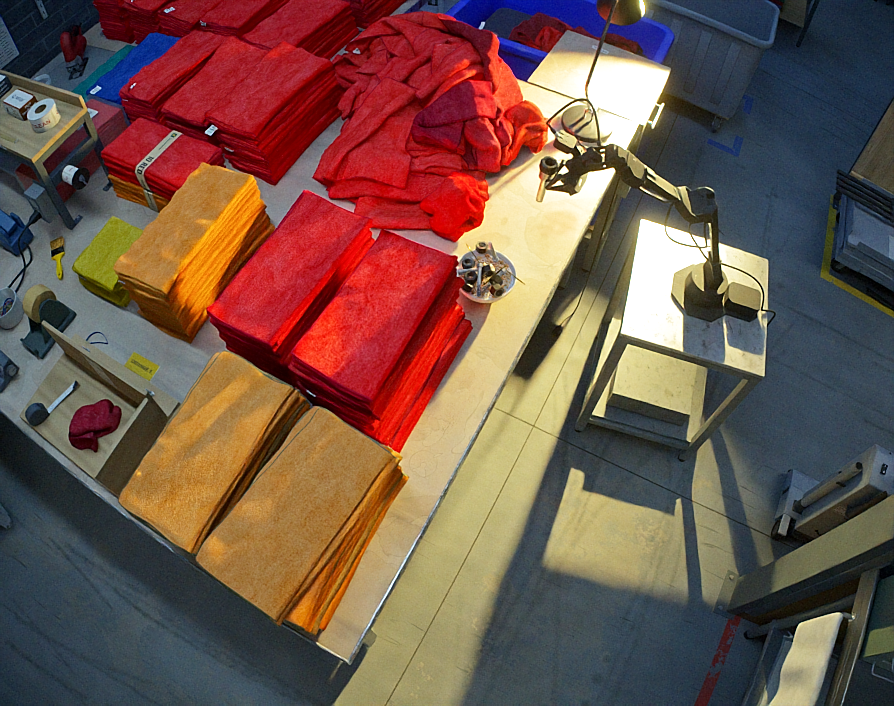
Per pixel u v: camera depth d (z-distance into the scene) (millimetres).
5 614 2047
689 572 2273
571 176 1559
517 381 2647
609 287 2892
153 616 2118
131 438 1361
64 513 2282
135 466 1416
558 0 2894
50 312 1575
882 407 2631
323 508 1199
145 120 1809
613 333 2597
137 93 1877
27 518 2255
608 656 2121
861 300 2931
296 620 1119
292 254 1480
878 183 3004
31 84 1669
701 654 2116
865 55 4190
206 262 1568
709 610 2199
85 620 2080
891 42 4374
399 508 1449
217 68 1947
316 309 1480
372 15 2312
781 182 3310
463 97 1834
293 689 2030
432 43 1916
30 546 2198
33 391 1548
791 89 3793
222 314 1397
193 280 1546
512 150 1925
